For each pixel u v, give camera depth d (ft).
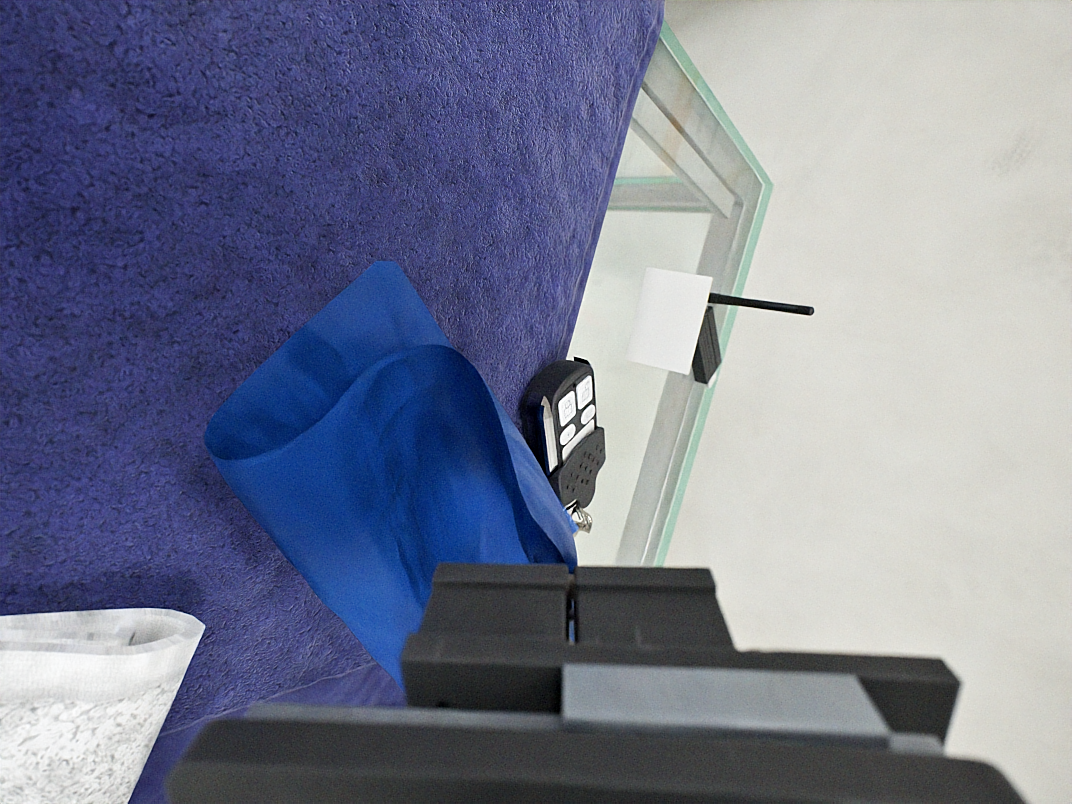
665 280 0.971
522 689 0.250
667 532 1.415
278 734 0.216
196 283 0.447
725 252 1.319
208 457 0.488
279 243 0.488
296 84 0.467
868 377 2.123
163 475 0.464
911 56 2.169
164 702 0.461
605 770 0.197
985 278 1.926
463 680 0.251
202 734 0.220
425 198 0.590
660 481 1.360
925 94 2.120
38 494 0.406
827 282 2.265
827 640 2.107
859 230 2.209
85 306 0.399
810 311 0.959
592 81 0.741
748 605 2.316
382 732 0.215
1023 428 1.813
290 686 0.615
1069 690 1.681
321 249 0.518
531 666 0.245
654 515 1.359
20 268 0.369
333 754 0.207
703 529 2.489
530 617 0.287
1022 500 1.794
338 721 0.220
